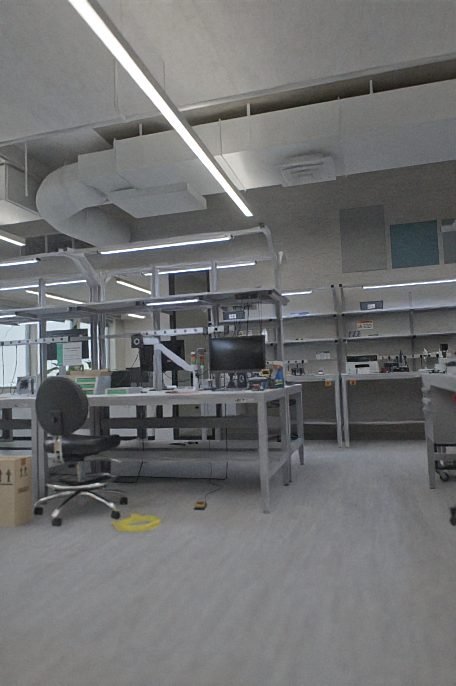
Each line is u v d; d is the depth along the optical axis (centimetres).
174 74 449.9
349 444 634.2
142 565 250.9
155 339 439.6
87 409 331.2
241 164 531.6
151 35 397.1
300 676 153.8
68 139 563.5
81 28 386.0
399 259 667.5
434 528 290.4
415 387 656.9
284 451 416.7
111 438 351.4
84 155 566.3
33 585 230.8
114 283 916.3
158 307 452.7
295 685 149.4
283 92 483.7
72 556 267.4
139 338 431.5
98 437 343.6
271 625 186.0
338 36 407.0
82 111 506.2
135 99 488.3
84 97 481.2
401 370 598.7
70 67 433.9
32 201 650.1
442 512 321.7
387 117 462.9
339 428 607.9
